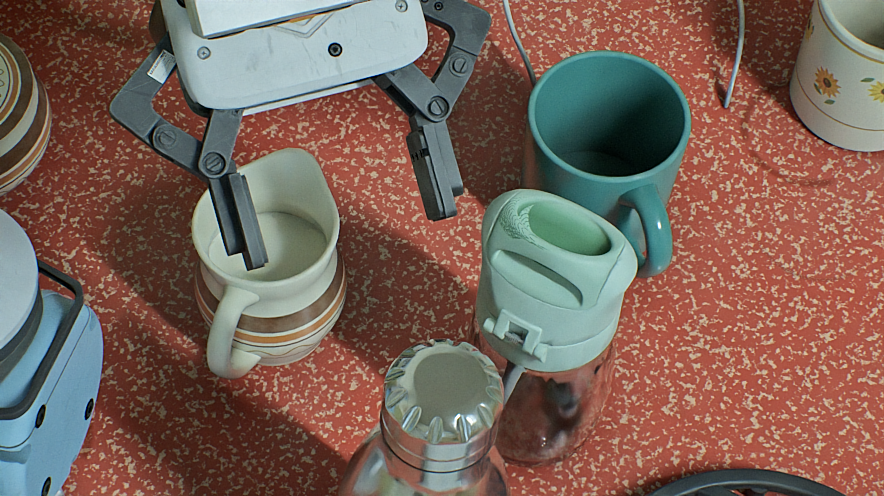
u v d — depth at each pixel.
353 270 0.930
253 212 0.711
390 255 0.936
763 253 0.943
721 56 1.012
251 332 0.852
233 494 0.862
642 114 0.923
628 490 0.870
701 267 0.938
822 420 0.893
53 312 0.677
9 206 0.945
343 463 0.872
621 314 0.921
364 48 0.709
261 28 0.701
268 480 0.866
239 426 0.881
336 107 0.985
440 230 0.945
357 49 0.708
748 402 0.897
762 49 1.015
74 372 0.695
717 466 0.878
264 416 0.884
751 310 0.925
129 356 0.900
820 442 0.886
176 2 0.698
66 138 0.969
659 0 1.032
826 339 0.917
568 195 0.875
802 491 0.853
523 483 0.870
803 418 0.893
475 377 0.645
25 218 0.941
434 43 1.011
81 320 0.687
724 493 0.851
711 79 1.003
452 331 0.913
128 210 0.946
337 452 0.875
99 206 0.946
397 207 0.952
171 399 0.888
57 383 0.676
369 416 0.886
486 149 0.973
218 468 0.869
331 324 0.872
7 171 0.898
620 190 0.862
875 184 0.969
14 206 0.945
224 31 0.661
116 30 1.008
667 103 0.898
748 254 0.943
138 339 0.905
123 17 1.014
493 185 0.961
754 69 1.008
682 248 0.944
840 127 0.963
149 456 0.871
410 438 0.642
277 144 0.971
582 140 0.957
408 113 0.749
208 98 0.698
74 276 0.923
